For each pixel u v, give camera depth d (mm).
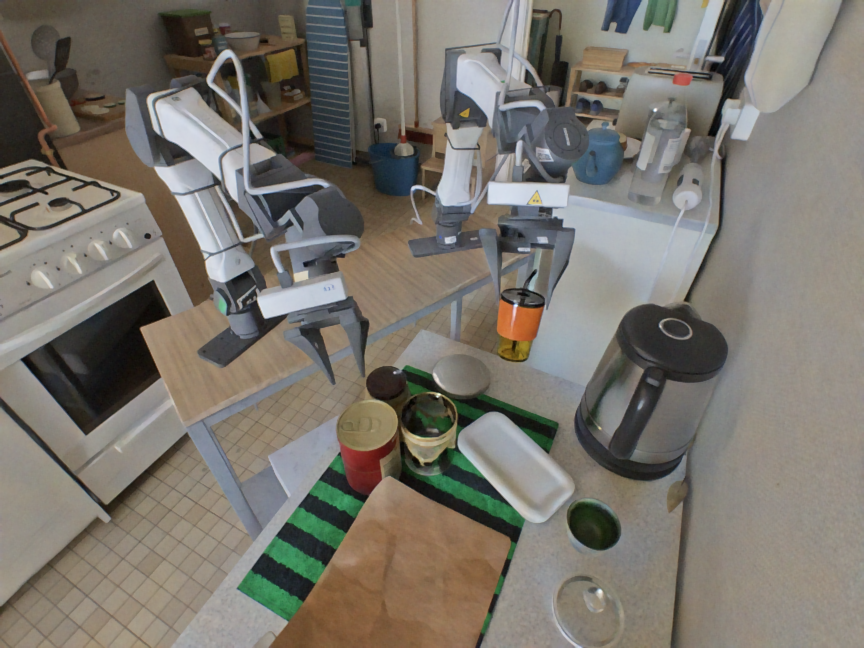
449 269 1055
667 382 542
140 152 654
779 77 694
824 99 620
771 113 926
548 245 626
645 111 1356
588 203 1131
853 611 264
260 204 533
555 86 4245
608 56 3827
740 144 1175
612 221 1134
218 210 724
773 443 435
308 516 606
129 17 2462
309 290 471
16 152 1334
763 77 710
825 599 291
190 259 2029
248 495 1267
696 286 1134
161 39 2642
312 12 2941
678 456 630
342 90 3103
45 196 1173
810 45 665
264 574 551
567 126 525
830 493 321
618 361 585
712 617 442
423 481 645
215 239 730
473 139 870
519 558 571
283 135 3648
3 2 2006
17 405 1038
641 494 636
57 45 1313
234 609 526
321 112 3260
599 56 3857
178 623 1159
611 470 656
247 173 510
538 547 581
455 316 1535
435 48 2773
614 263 1197
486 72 684
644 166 1047
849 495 301
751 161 967
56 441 1142
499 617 521
